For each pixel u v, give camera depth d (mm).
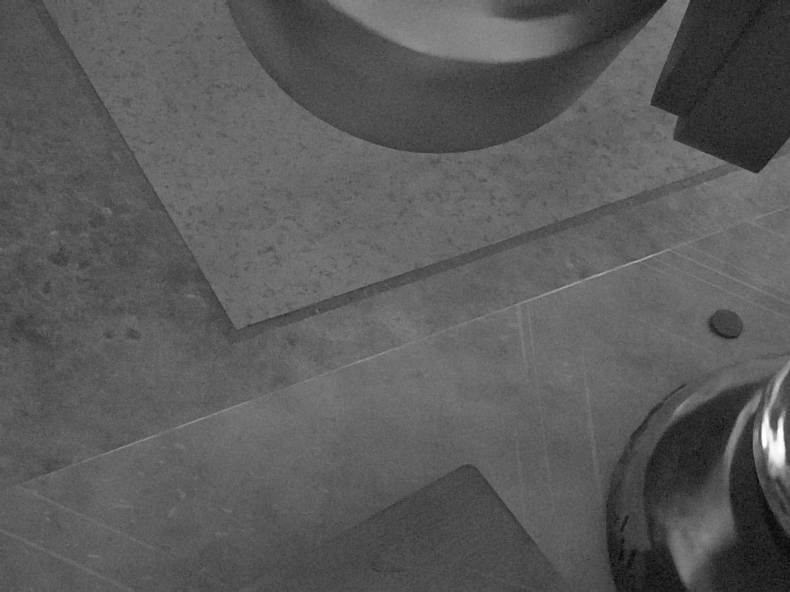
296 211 1579
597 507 422
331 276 1542
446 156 1669
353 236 1577
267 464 406
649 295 469
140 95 1620
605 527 419
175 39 1677
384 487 410
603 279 469
